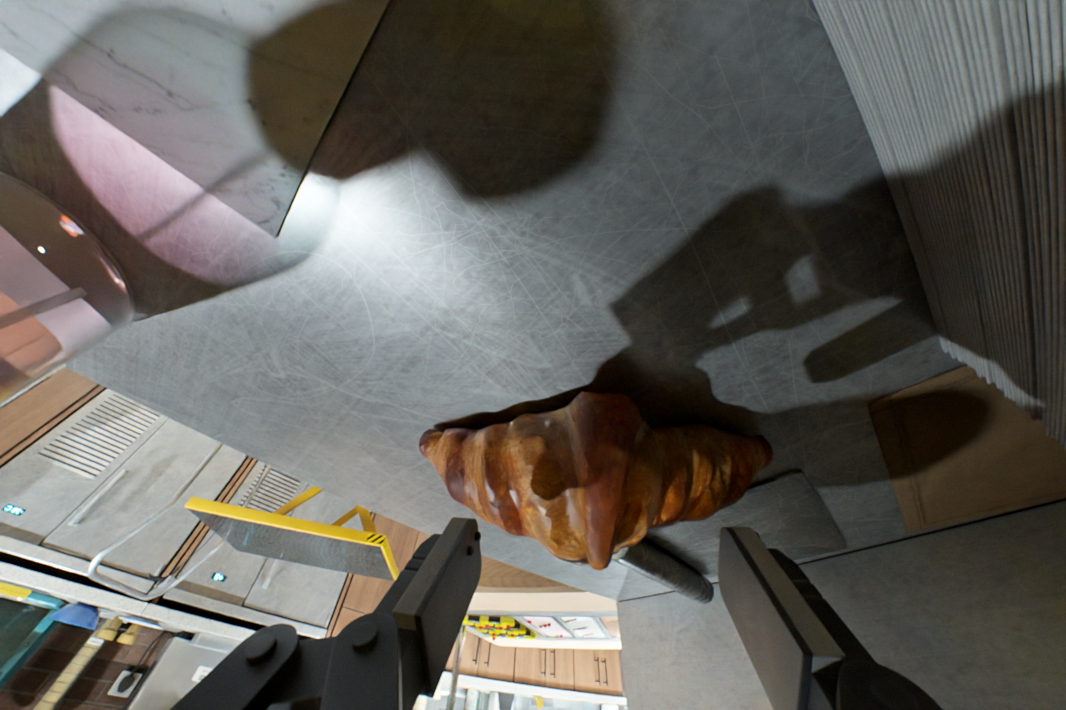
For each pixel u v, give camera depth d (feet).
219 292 0.403
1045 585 0.541
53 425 4.159
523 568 0.961
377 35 0.238
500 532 0.794
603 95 0.253
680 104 0.252
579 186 0.299
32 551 3.475
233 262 0.374
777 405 0.455
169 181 0.317
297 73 0.253
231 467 5.373
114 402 4.752
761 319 0.369
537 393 0.471
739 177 0.281
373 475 0.663
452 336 0.419
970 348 0.321
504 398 0.482
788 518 0.656
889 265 0.315
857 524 0.679
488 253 0.347
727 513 0.651
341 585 5.492
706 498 0.403
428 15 0.229
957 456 0.502
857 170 0.266
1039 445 0.471
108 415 4.623
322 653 0.195
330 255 0.360
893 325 0.359
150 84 0.261
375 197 0.318
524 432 0.425
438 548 0.276
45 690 4.097
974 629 0.573
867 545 0.750
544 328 0.401
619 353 0.416
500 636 5.090
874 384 0.418
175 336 0.461
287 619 4.732
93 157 0.305
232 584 4.576
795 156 0.265
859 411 0.452
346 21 0.230
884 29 0.181
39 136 0.295
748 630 0.225
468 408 0.502
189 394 0.550
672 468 0.402
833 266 0.322
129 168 0.311
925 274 0.307
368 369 0.468
